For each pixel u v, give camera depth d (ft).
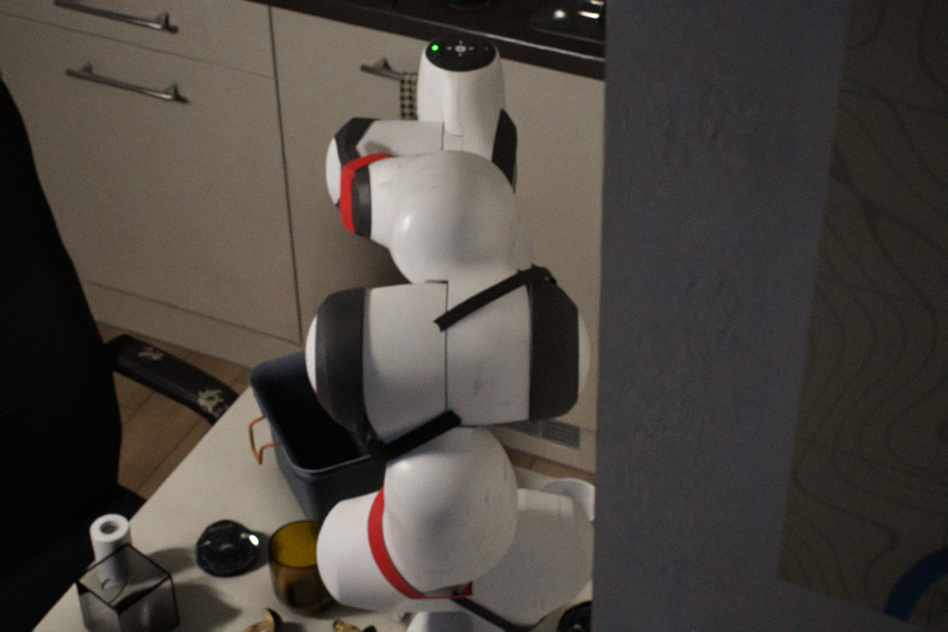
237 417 7.821
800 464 3.052
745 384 3.013
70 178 11.378
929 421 2.881
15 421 8.057
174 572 7.106
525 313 4.613
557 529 5.477
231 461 7.603
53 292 8.117
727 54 2.680
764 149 2.743
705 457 3.142
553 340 4.582
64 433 8.213
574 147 9.529
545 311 4.615
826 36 2.590
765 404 3.015
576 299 10.105
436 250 4.728
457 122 5.792
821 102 2.652
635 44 2.740
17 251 7.988
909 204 2.680
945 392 2.836
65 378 8.161
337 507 5.578
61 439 8.213
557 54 9.169
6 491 8.094
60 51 10.797
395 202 4.870
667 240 2.918
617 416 3.180
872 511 3.039
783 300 2.880
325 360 4.597
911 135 2.616
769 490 3.116
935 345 2.796
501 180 4.997
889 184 2.676
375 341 4.581
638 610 3.433
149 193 11.139
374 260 10.619
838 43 2.587
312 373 4.666
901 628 3.158
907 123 2.608
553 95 9.404
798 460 3.050
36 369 8.077
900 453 2.944
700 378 3.048
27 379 8.057
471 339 4.568
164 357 8.313
